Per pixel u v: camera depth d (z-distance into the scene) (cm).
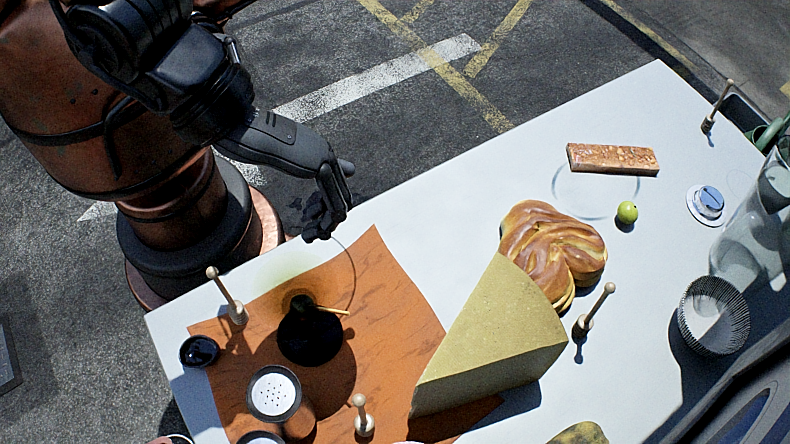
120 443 134.6
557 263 55.8
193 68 31.1
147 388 145.0
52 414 138.0
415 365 54.9
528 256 56.5
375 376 54.3
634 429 49.5
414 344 56.3
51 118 54.6
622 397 51.7
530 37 235.0
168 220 89.9
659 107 77.0
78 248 173.7
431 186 68.3
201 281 100.8
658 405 50.7
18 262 170.3
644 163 68.5
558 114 75.6
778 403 14.4
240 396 53.0
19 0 45.1
